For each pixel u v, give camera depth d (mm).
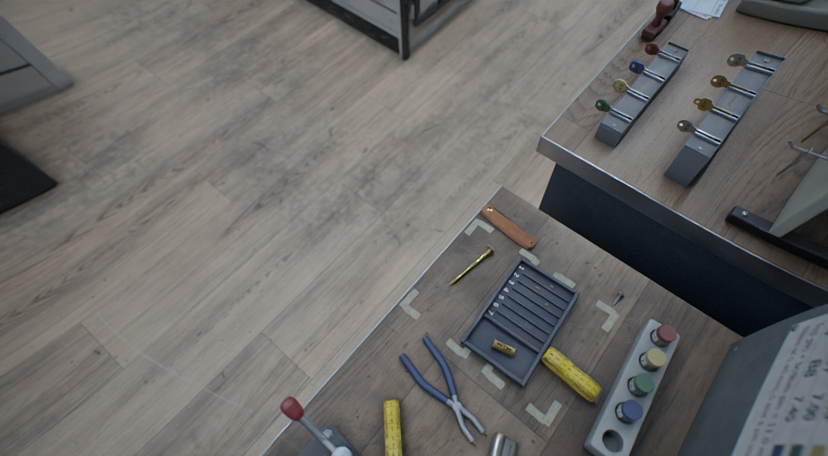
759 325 830
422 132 2032
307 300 1644
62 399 1496
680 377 668
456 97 2136
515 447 614
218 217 1820
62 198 1868
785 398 490
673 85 902
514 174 1914
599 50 2286
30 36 2318
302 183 1899
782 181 787
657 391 658
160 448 1416
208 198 1865
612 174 798
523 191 1871
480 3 2478
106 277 1696
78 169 1939
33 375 1535
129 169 1939
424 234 1775
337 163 1949
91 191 1885
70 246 1761
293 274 1695
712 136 733
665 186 784
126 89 2169
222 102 2128
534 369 674
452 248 773
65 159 1965
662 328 647
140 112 2099
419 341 695
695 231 759
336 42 2330
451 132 2031
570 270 752
